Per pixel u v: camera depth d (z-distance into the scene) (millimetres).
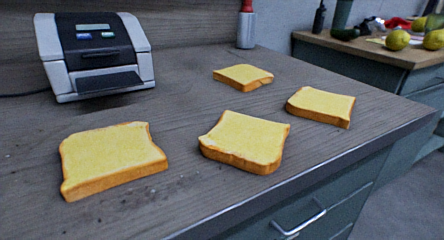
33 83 579
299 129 441
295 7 1153
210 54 856
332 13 1304
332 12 1301
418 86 947
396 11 1612
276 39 1184
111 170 301
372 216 1319
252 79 598
